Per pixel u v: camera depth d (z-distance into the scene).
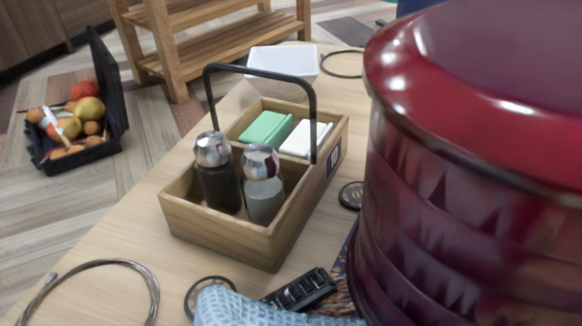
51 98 2.100
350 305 0.273
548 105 0.129
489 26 0.186
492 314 0.172
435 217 0.163
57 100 2.080
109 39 2.762
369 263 0.239
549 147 0.120
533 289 0.152
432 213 0.163
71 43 2.622
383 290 0.228
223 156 0.296
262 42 2.271
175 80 1.913
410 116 0.145
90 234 0.335
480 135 0.129
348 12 3.027
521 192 0.130
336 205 0.352
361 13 2.997
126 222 0.345
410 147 0.159
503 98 0.134
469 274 0.165
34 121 1.744
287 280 0.292
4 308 1.114
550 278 0.145
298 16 2.492
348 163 0.398
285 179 0.347
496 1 0.215
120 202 0.365
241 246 0.289
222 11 1.971
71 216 1.394
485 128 0.130
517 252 0.145
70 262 0.313
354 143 0.425
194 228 0.304
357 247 0.278
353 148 0.418
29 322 0.273
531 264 0.145
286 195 0.356
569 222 0.127
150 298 0.284
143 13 1.935
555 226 0.130
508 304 0.163
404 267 0.198
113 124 1.725
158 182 0.386
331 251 0.312
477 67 0.153
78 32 2.567
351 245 0.299
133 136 1.782
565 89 0.137
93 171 1.592
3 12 2.108
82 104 1.714
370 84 0.169
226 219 0.277
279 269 0.300
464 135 0.131
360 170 0.389
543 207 0.128
